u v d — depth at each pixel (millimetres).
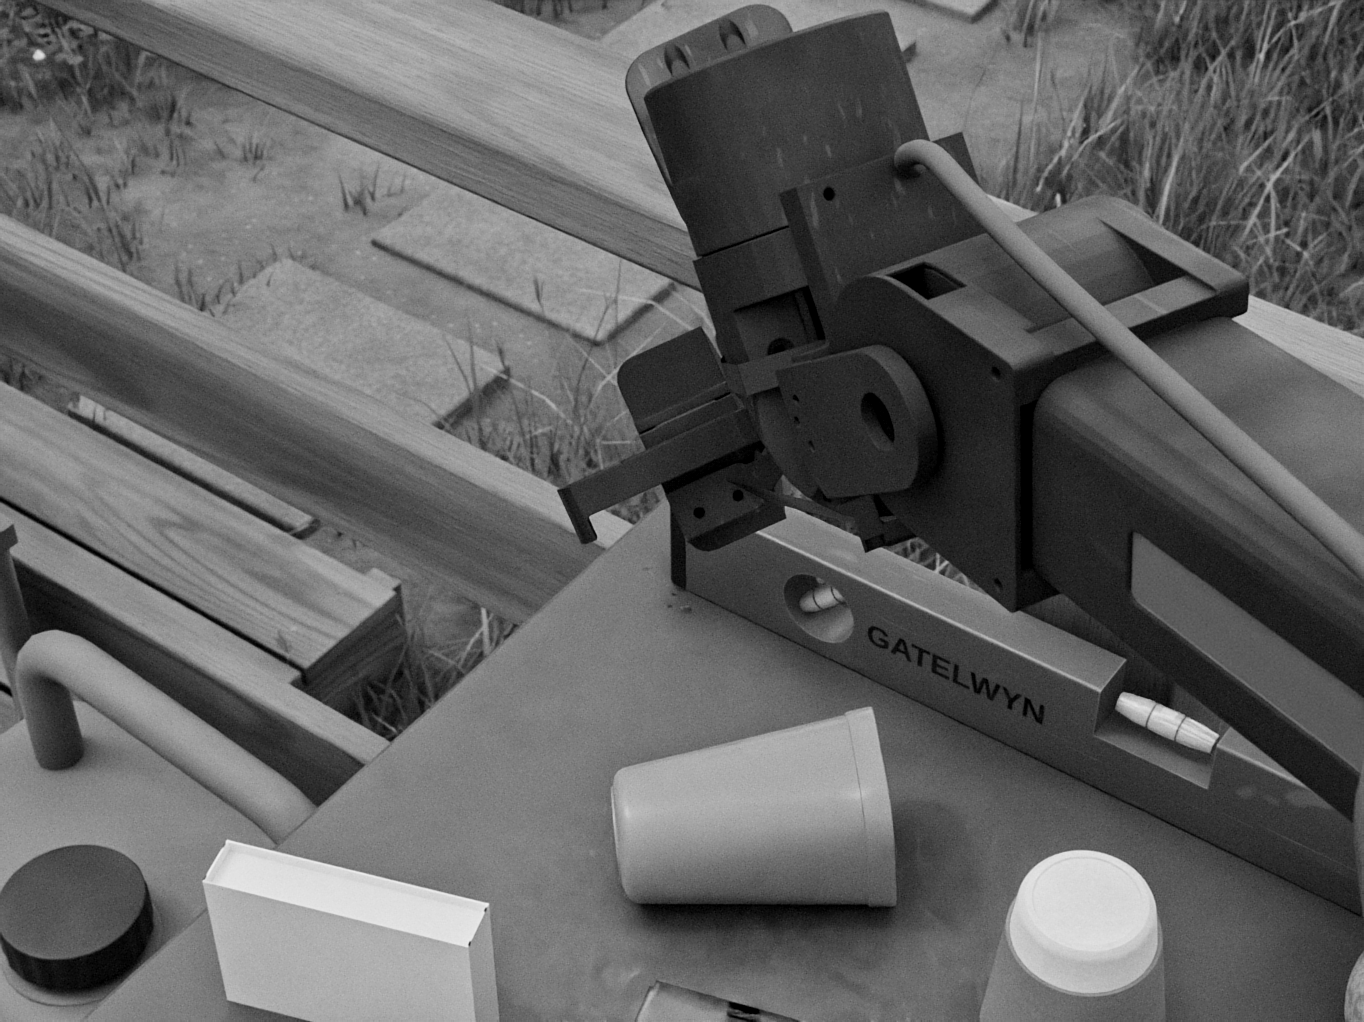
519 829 941
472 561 1254
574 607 1032
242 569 2631
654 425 697
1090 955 763
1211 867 926
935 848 933
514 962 893
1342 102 3616
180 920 1236
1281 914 909
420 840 937
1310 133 3366
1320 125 3623
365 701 2698
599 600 1035
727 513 693
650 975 889
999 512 496
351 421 1251
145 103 3631
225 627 2575
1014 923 783
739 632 1021
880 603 969
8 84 3592
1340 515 431
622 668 1005
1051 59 3498
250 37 1071
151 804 1294
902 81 572
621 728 980
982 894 916
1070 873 785
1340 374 891
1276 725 440
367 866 927
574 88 1038
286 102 1077
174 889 1251
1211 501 440
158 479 2741
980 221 508
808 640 1009
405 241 3370
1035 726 955
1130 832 939
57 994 1200
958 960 893
